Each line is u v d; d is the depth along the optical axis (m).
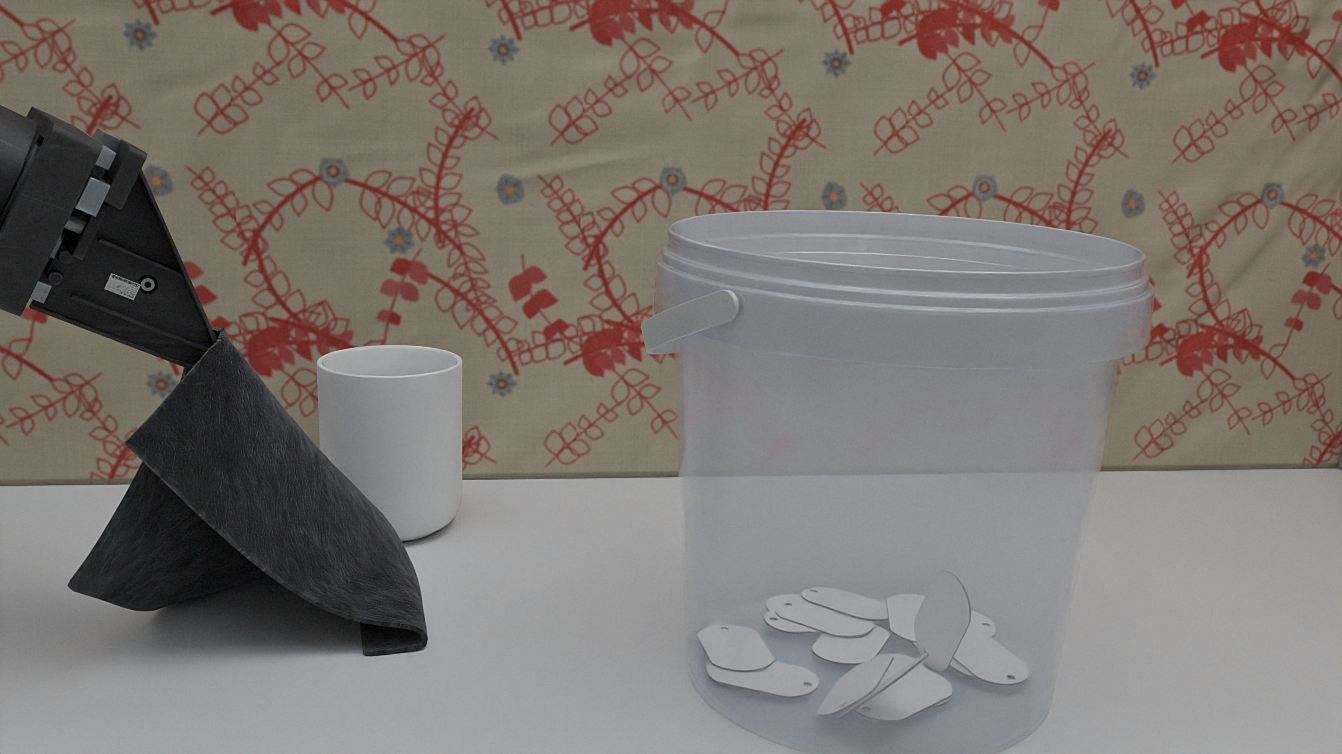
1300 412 0.903
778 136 0.796
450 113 0.761
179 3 0.723
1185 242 0.857
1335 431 0.911
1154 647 0.609
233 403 0.551
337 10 0.737
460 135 0.765
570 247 0.792
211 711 0.516
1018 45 0.806
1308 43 0.836
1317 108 0.848
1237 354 0.883
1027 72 0.811
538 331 0.802
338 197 0.763
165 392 0.775
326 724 0.509
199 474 0.536
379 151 0.760
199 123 0.740
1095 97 0.822
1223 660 0.598
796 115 0.794
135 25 0.722
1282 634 0.630
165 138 0.740
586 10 0.759
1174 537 0.762
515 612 0.621
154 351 0.541
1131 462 0.891
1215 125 0.840
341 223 0.767
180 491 0.529
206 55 0.732
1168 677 0.579
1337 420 0.909
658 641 0.595
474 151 0.769
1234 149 0.846
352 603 0.570
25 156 0.482
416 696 0.535
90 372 0.765
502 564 0.680
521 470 0.822
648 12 0.765
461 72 0.756
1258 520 0.798
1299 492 0.858
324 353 0.784
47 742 0.488
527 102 0.767
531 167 0.776
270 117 0.746
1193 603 0.664
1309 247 0.872
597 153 0.781
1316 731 0.534
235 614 0.607
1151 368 0.876
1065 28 0.808
